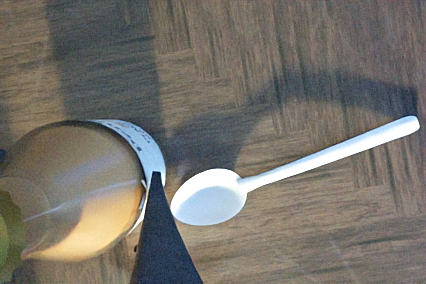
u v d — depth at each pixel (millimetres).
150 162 259
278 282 329
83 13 328
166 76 327
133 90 329
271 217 328
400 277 325
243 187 317
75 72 330
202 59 326
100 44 328
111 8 327
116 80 329
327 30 321
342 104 323
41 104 332
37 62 331
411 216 324
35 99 332
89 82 330
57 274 336
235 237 329
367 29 320
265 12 323
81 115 331
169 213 217
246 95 325
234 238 330
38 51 331
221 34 324
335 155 313
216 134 327
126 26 327
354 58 321
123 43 328
